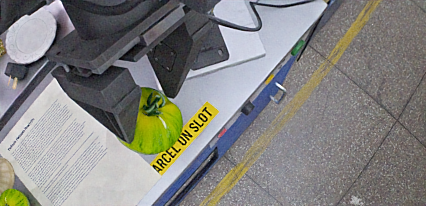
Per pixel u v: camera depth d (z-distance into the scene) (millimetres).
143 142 317
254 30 576
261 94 904
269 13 690
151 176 621
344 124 1417
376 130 1406
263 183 1372
